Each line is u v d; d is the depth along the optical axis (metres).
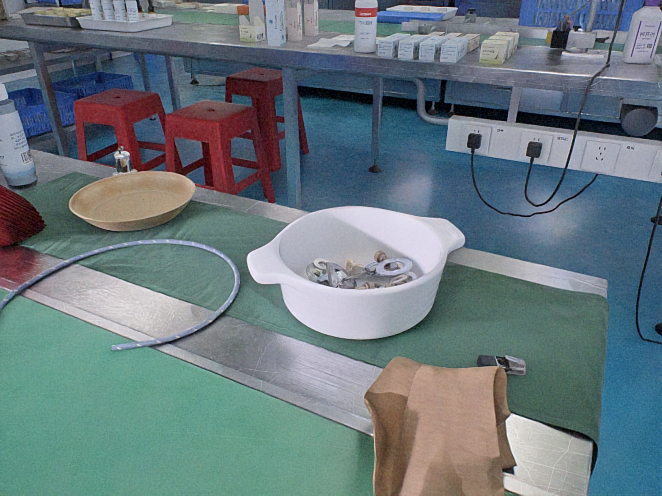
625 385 1.436
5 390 0.389
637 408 1.365
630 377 1.463
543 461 0.335
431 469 0.291
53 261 0.552
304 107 3.902
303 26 2.097
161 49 1.879
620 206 2.407
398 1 3.450
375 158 2.755
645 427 1.312
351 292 0.398
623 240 2.133
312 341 0.437
